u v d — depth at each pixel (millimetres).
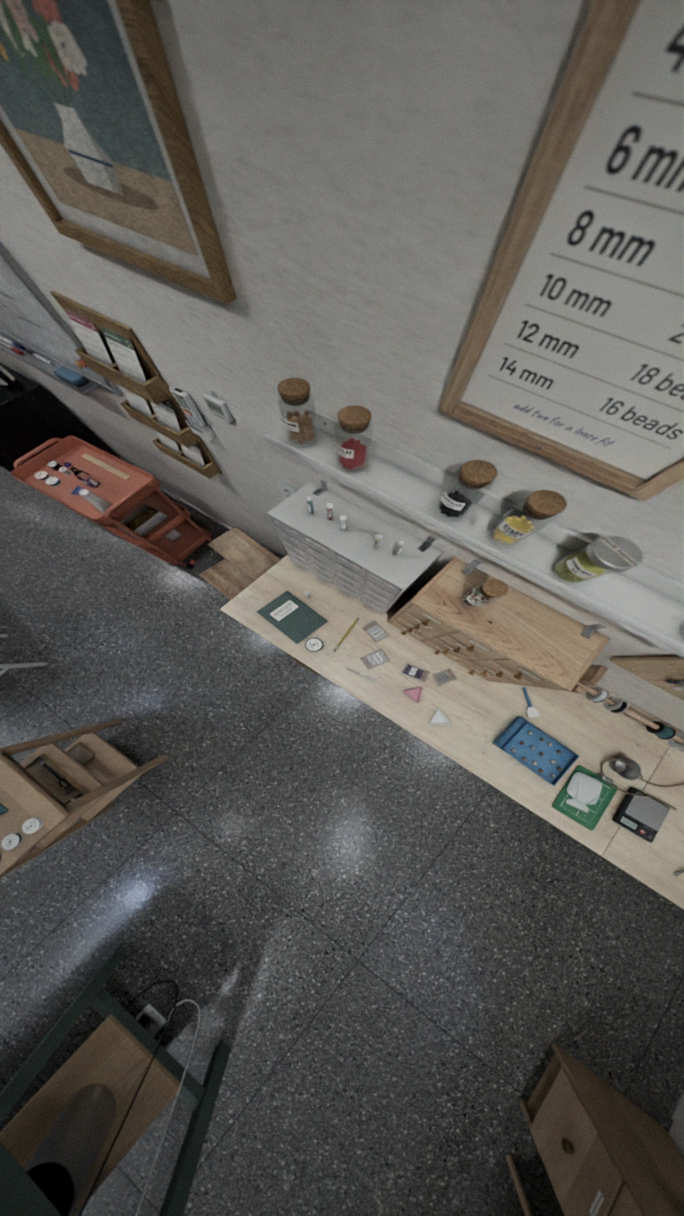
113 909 1541
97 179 422
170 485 2045
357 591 1092
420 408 469
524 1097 1338
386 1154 1282
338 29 226
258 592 1175
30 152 443
